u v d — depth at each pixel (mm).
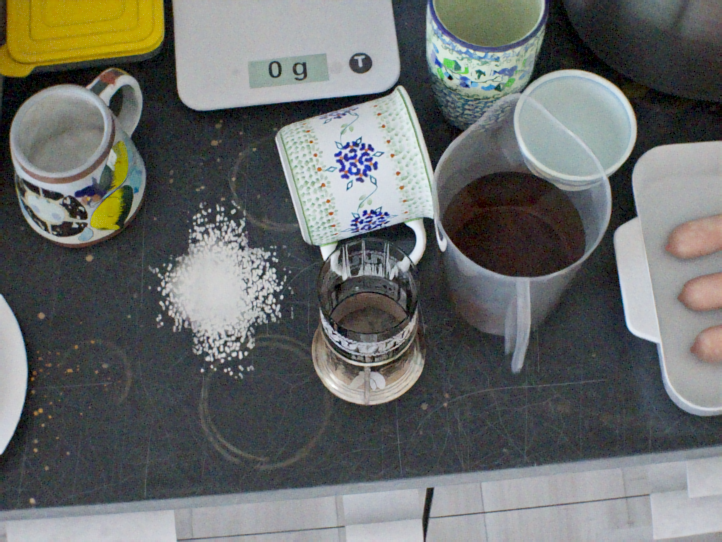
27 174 1007
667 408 1027
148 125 1116
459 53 987
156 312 1058
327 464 1015
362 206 1013
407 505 1139
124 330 1053
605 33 1077
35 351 1048
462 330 1051
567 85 1065
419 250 1052
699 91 1085
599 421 1024
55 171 1092
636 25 1040
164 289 1065
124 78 1036
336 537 1222
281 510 1118
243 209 1088
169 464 1016
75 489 1009
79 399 1034
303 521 1158
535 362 1041
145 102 1123
